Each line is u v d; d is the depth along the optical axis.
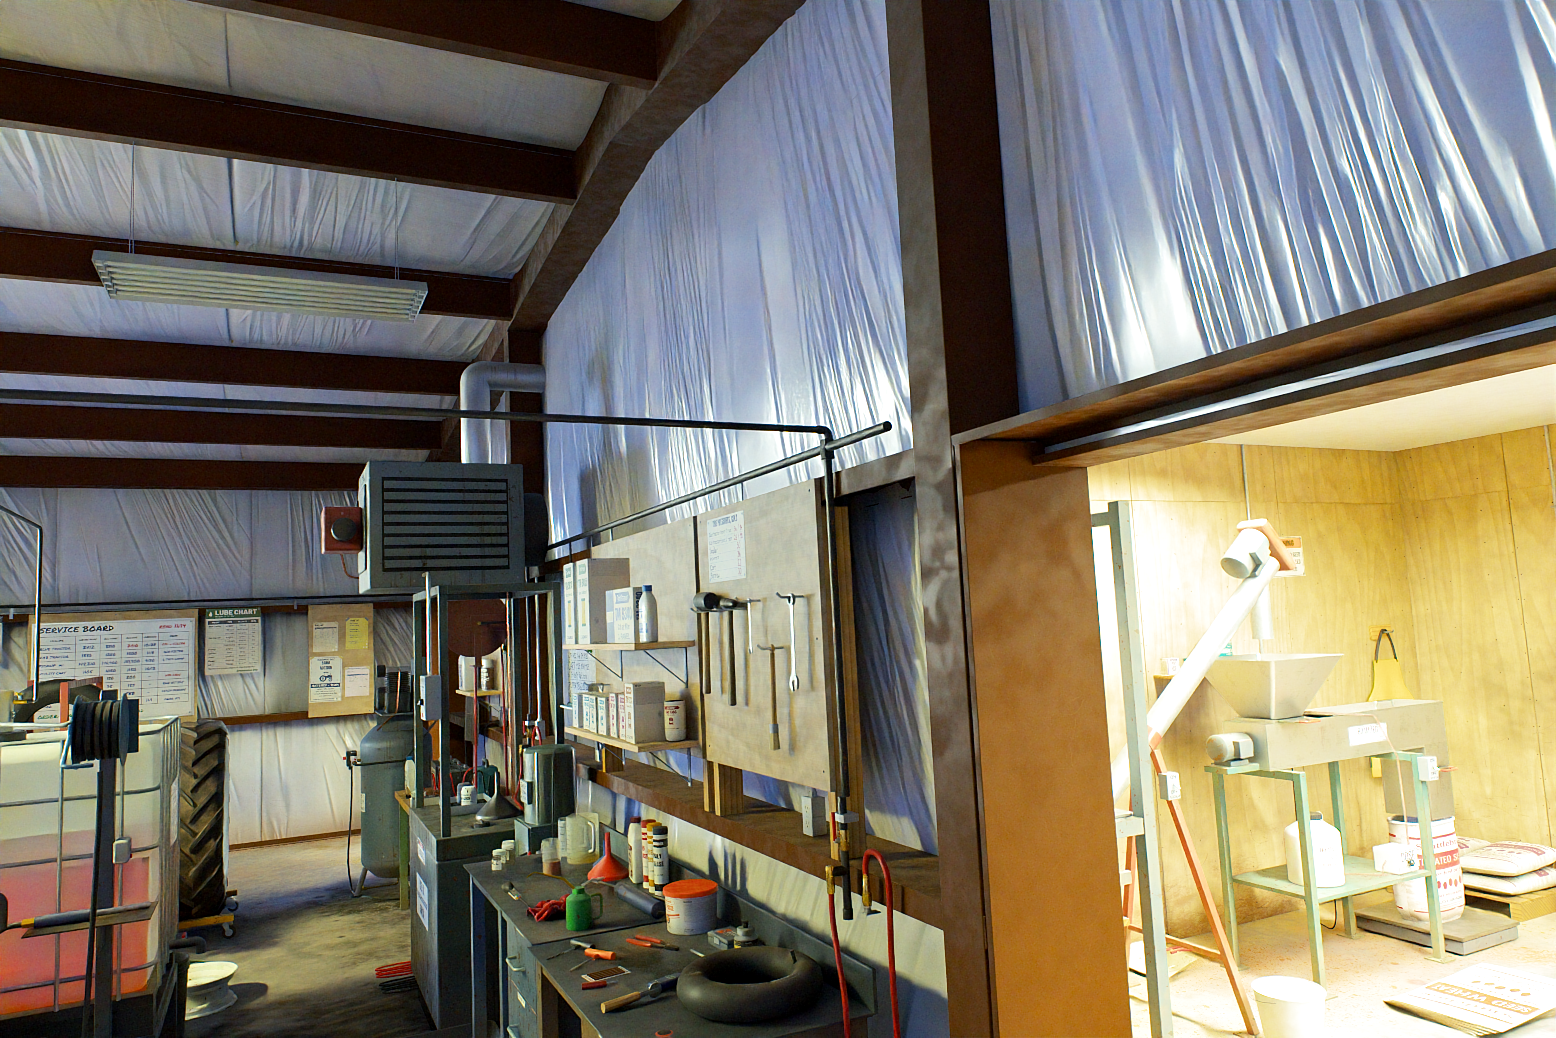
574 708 4.250
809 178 3.273
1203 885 4.543
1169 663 5.755
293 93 4.390
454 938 4.676
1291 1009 4.093
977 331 2.310
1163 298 1.985
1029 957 2.149
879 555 2.899
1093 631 2.327
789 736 2.902
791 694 2.892
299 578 10.000
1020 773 2.193
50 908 3.787
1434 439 6.532
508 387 5.443
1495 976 4.772
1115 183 2.086
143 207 5.079
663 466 4.523
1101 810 2.278
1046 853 2.199
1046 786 2.219
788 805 3.475
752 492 3.718
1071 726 2.268
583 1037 2.657
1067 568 2.314
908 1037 2.746
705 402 4.064
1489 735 6.443
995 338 2.331
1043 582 2.279
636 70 3.943
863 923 2.971
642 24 3.977
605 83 4.554
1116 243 2.089
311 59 4.178
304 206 5.208
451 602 6.190
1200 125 1.893
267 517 9.941
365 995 5.416
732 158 3.838
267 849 9.452
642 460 4.758
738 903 3.210
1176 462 6.068
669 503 3.752
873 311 2.930
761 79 3.624
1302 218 1.707
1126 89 2.062
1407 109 1.547
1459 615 6.608
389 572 4.930
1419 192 1.540
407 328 6.828
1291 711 5.081
